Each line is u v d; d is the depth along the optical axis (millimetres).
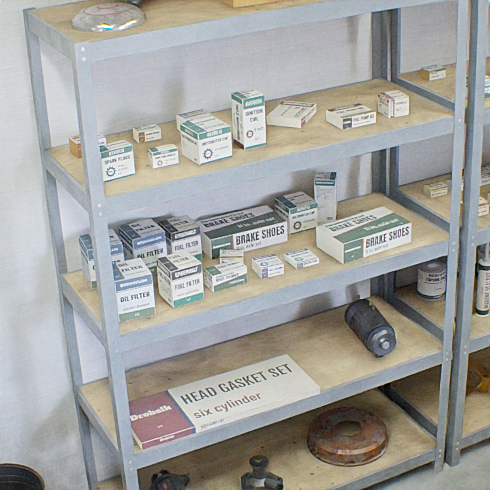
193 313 3075
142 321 3045
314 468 3747
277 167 2992
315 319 3840
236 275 3192
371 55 3551
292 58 3413
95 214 2782
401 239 3390
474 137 3286
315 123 3210
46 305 3360
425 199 3704
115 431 3287
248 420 3325
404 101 3223
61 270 3326
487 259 3705
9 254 3228
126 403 3075
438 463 3846
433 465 3909
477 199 3399
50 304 3365
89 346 3497
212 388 3433
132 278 2999
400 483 3827
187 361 3630
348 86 3515
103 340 3013
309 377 3464
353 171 3713
